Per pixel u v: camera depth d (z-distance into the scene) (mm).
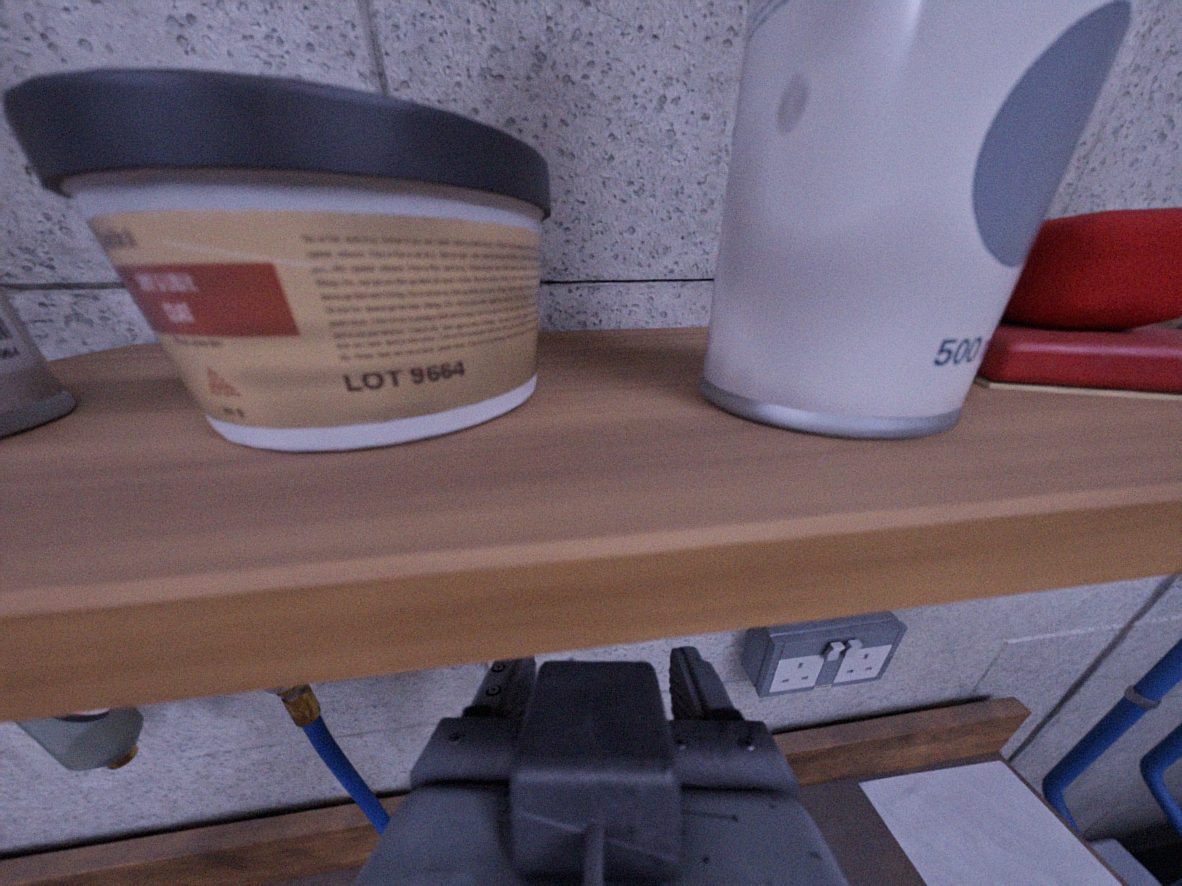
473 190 73
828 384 84
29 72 175
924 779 526
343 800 457
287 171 58
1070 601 478
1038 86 59
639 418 101
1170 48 231
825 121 70
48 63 174
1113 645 541
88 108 52
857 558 63
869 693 512
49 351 221
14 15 167
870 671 407
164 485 72
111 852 398
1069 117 63
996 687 549
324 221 62
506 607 57
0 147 184
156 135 53
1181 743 603
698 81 207
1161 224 109
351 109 57
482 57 192
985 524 63
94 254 206
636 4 191
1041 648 518
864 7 62
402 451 84
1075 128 64
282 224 61
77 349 223
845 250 74
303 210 61
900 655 484
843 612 68
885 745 498
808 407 88
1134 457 78
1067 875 442
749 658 415
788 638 370
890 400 82
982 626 476
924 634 467
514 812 68
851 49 65
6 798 380
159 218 60
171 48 177
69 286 212
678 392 122
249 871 426
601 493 67
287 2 176
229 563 52
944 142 63
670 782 66
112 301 215
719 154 223
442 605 55
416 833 77
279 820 420
